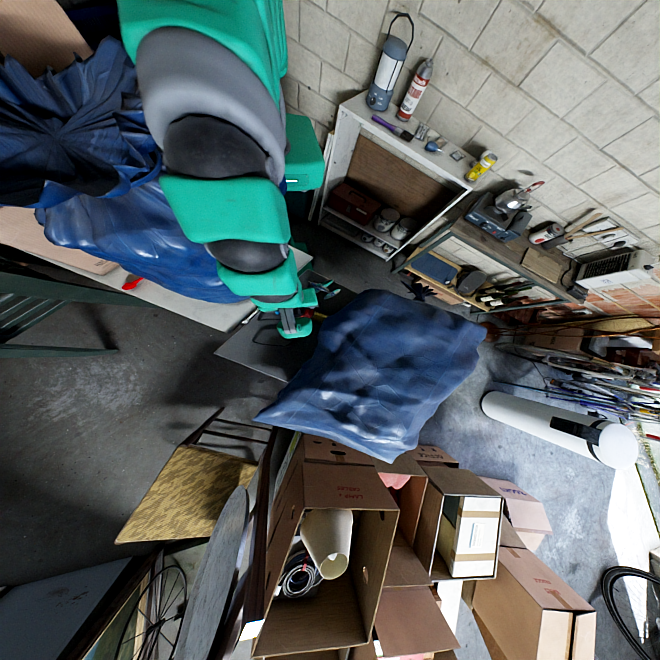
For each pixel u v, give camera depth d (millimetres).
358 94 836
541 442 1747
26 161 224
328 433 572
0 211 381
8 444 967
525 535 1262
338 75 872
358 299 578
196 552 1018
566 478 1731
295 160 521
